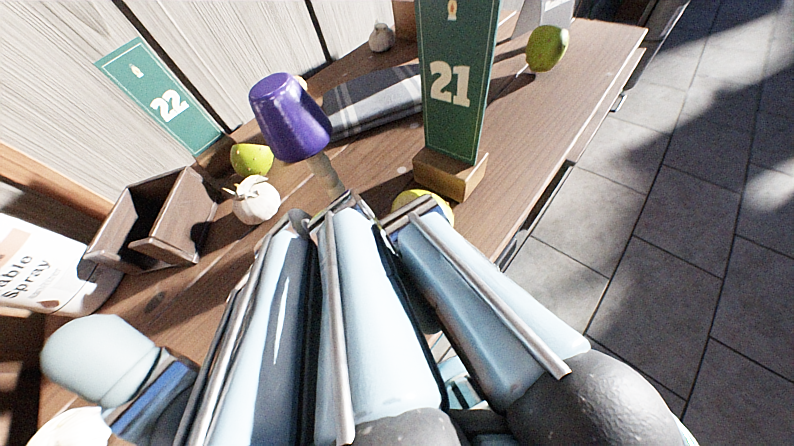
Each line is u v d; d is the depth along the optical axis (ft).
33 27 0.766
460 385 1.822
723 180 3.586
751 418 2.170
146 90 0.878
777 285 2.700
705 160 3.843
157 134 1.259
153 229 0.785
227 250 0.951
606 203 3.830
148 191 1.031
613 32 1.251
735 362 2.433
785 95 4.209
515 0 3.242
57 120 0.929
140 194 1.039
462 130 0.671
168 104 0.958
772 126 3.905
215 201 1.091
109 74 0.771
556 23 1.244
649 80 5.180
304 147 0.448
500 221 0.774
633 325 2.889
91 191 1.136
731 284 2.837
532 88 1.102
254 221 0.919
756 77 4.613
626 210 3.695
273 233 0.225
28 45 0.777
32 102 0.849
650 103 4.794
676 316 2.819
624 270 3.252
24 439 0.826
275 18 1.384
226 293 0.839
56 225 1.092
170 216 0.852
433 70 0.581
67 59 0.865
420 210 0.183
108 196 1.218
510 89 1.128
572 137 0.898
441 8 0.455
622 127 4.597
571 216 3.842
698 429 2.233
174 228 0.861
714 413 2.263
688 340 2.659
